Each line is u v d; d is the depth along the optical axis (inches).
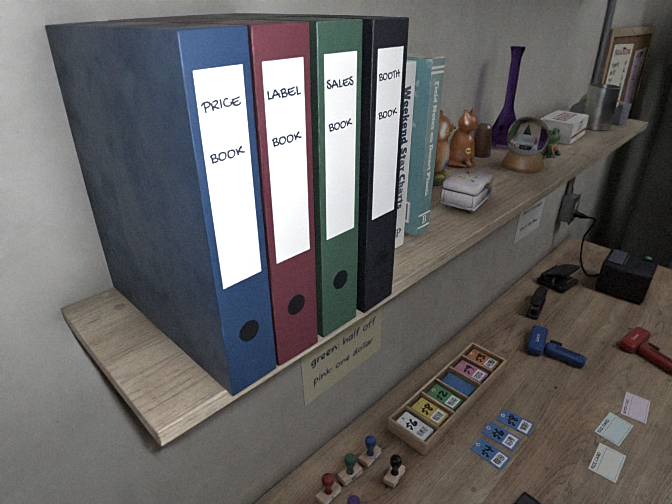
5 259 17.83
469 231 26.53
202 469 30.84
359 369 41.42
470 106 39.39
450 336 54.30
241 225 13.37
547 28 45.02
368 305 19.79
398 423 41.63
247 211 13.35
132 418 25.13
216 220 12.66
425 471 39.00
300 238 15.34
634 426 42.56
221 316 14.01
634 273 58.71
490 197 30.96
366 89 15.35
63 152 18.06
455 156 36.07
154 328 18.90
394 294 22.02
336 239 16.78
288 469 38.78
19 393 20.03
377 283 19.73
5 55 15.51
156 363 17.08
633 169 99.28
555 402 45.49
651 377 48.15
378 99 15.65
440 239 25.68
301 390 36.00
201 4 19.93
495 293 60.45
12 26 15.35
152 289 17.56
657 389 46.60
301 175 14.37
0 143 16.36
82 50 14.24
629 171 96.79
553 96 51.95
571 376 48.60
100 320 19.34
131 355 17.46
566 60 51.23
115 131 14.60
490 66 39.51
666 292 62.24
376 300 20.16
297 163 14.07
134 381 16.26
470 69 37.38
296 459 39.13
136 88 12.45
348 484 38.00
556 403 45.37
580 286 63.78
